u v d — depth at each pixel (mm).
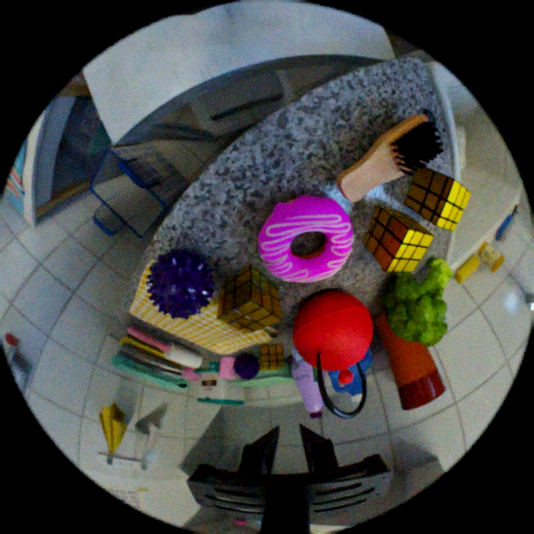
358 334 173
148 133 181
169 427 363
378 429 231
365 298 281
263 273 217
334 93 76
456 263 246
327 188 143
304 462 267
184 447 337
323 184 140
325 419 345
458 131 163
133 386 370
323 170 130
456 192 77
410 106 66
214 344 362
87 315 354
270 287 213
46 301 220
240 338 336
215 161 120
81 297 357
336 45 61
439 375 159
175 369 402
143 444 223
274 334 336
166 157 719
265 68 113
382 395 292
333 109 88
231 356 448
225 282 219
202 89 128
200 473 53
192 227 164
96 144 350
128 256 626
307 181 138
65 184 353
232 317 183
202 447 384
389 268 145
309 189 144
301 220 129
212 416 528
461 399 119
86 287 390
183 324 296
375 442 208
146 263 191
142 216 715
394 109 74
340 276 231
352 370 307
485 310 170
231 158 120
